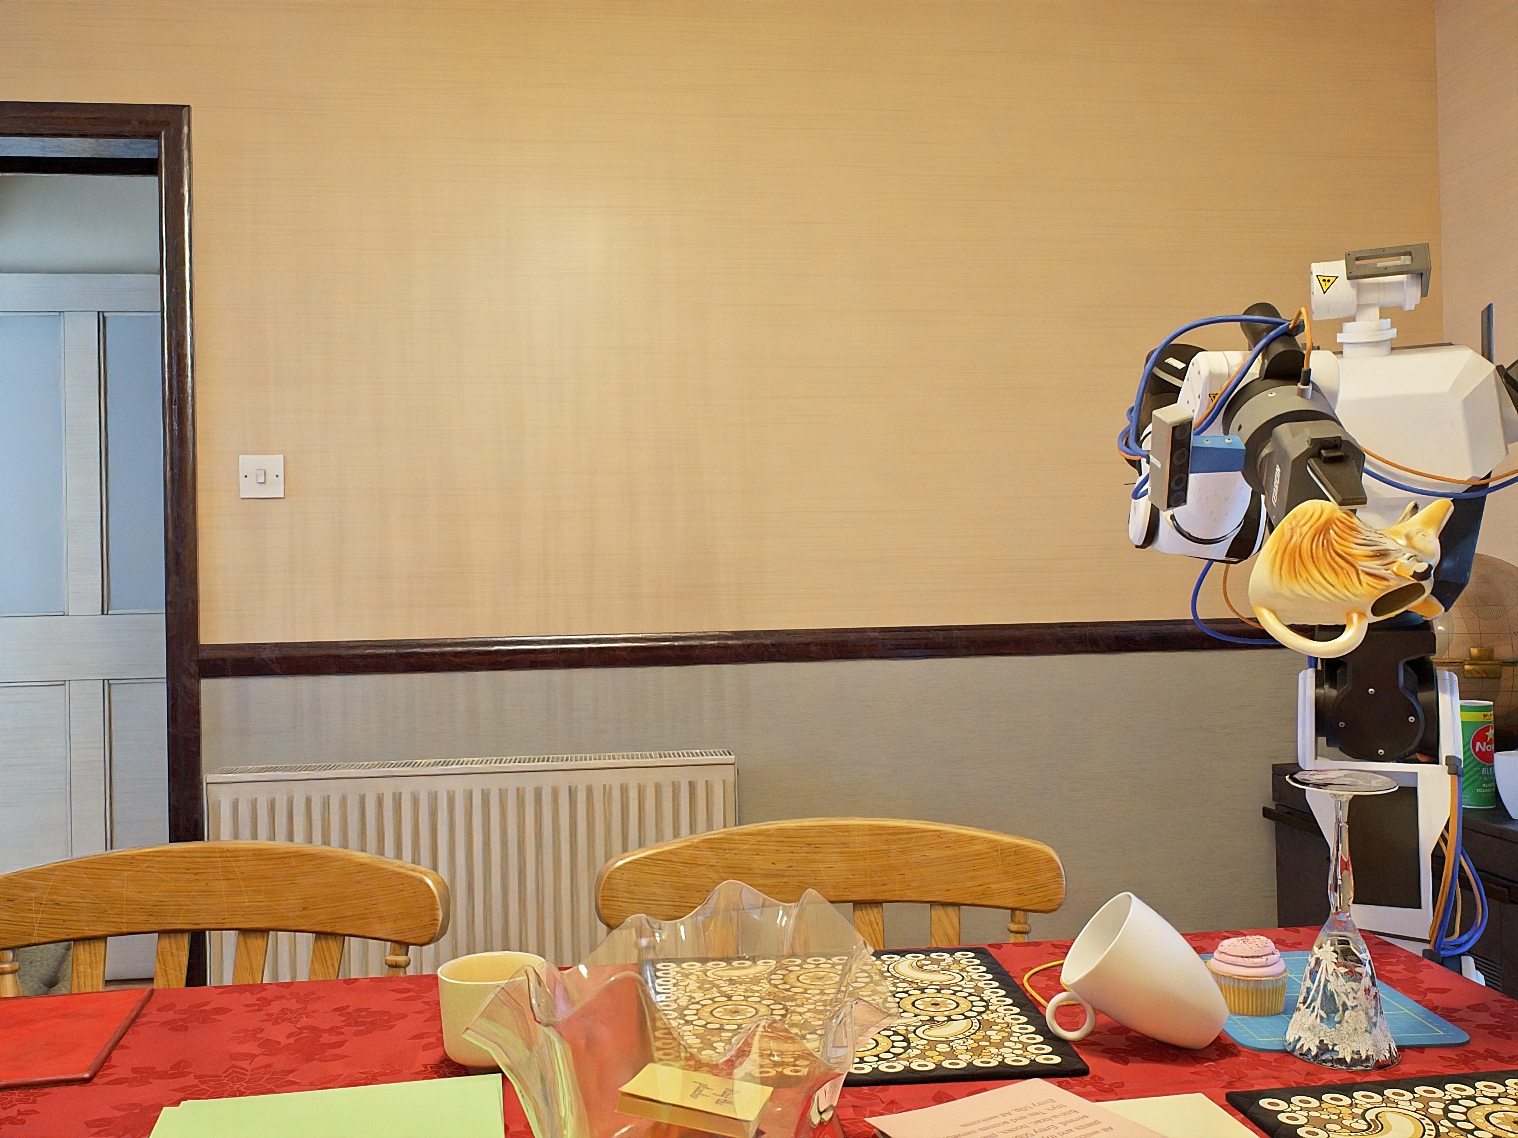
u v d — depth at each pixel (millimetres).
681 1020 1062
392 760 2659
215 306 2631
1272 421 1095
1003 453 2814
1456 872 1462
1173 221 2865
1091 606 2832
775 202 2765
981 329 2812
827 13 2783
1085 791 2825
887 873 1377
